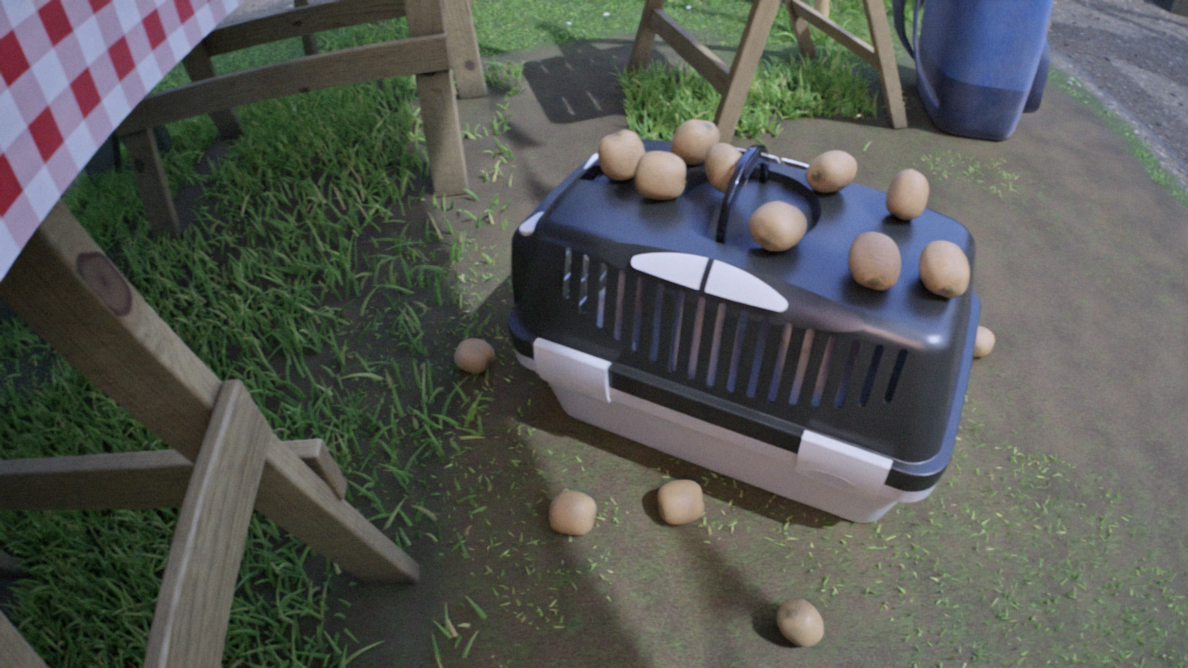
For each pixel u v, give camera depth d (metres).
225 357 0.938
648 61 1.558
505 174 1.231
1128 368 0.899
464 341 0.894
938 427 0.604
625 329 0.677
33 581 0.649
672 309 0.640
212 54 1.228
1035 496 0.765
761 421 0.652
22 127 0.130
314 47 1.616
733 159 0.645
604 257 0.648
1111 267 1.054
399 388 0.891
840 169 0.645
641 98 1.362
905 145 1.298
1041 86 1.239
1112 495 0.760
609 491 0.787
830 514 0.762
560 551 0.737
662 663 0.654
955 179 1.218
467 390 0.890
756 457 0.726
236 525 0.335
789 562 0.724
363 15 1.239
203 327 0.984
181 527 0.293
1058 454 0.804
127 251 1.092
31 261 0.219
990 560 0.714
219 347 0.918
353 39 1.658
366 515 0.765
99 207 1.246
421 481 0.795
